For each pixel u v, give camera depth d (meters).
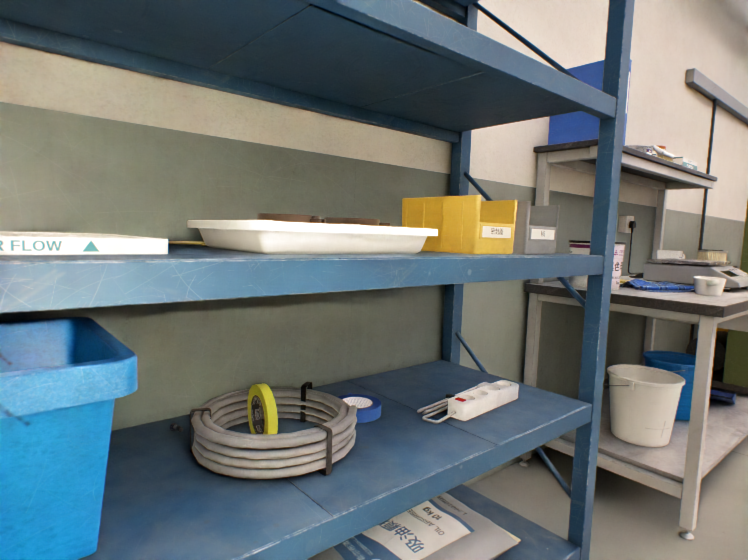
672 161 2.348
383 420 1.124
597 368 1.281
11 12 0.796
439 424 1.112
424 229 0.908
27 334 0.799
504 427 1.108
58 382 0.546
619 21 1.201
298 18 0.781
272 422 0.919
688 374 2.129
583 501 1.319
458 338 1.663
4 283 0.449
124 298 0.518
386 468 0.895
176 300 0.553
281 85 1.147
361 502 0.780
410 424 1.106
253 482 0.830
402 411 1.186
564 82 1.047
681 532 1.627
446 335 1.678
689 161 2.562
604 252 1.251
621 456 1.795
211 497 0.779
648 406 1.851
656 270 2.106
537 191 1.975
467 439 1.035
